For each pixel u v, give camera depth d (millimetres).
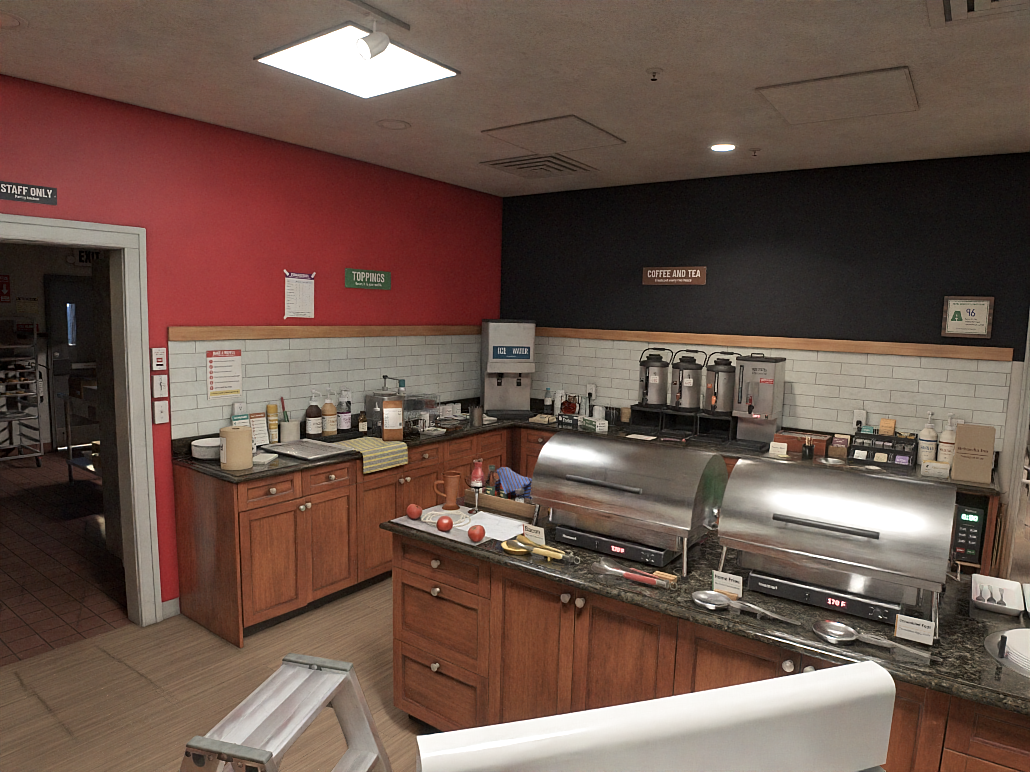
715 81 2738
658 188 4870
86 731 2553
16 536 4696
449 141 3861
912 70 2498
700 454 2173
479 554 2278
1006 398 3706
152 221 3327
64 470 6647
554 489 2332
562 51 2477
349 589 3964
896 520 1735
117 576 4085
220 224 3635
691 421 4761
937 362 3902
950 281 3834
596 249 5215
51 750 2422
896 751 1584
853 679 1015
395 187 4683
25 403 6885
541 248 5516
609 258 5155
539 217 5503
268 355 3957
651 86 2831
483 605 2338
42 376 7309
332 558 3732
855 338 4170
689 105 3069
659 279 4922
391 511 4087
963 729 1487
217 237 3628
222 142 3595
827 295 4248
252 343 3861
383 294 4684
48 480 6244
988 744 1459
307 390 4213
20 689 2806
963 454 3431
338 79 2802
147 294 3342
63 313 7523
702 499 2110
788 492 1918
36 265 7157
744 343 4573
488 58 2566
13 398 7086
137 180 3245
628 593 1964
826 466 3749
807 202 4272
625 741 885
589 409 5345
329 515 3689
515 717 2303
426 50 2497
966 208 3753
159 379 3405
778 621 1779
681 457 2174
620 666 2035
